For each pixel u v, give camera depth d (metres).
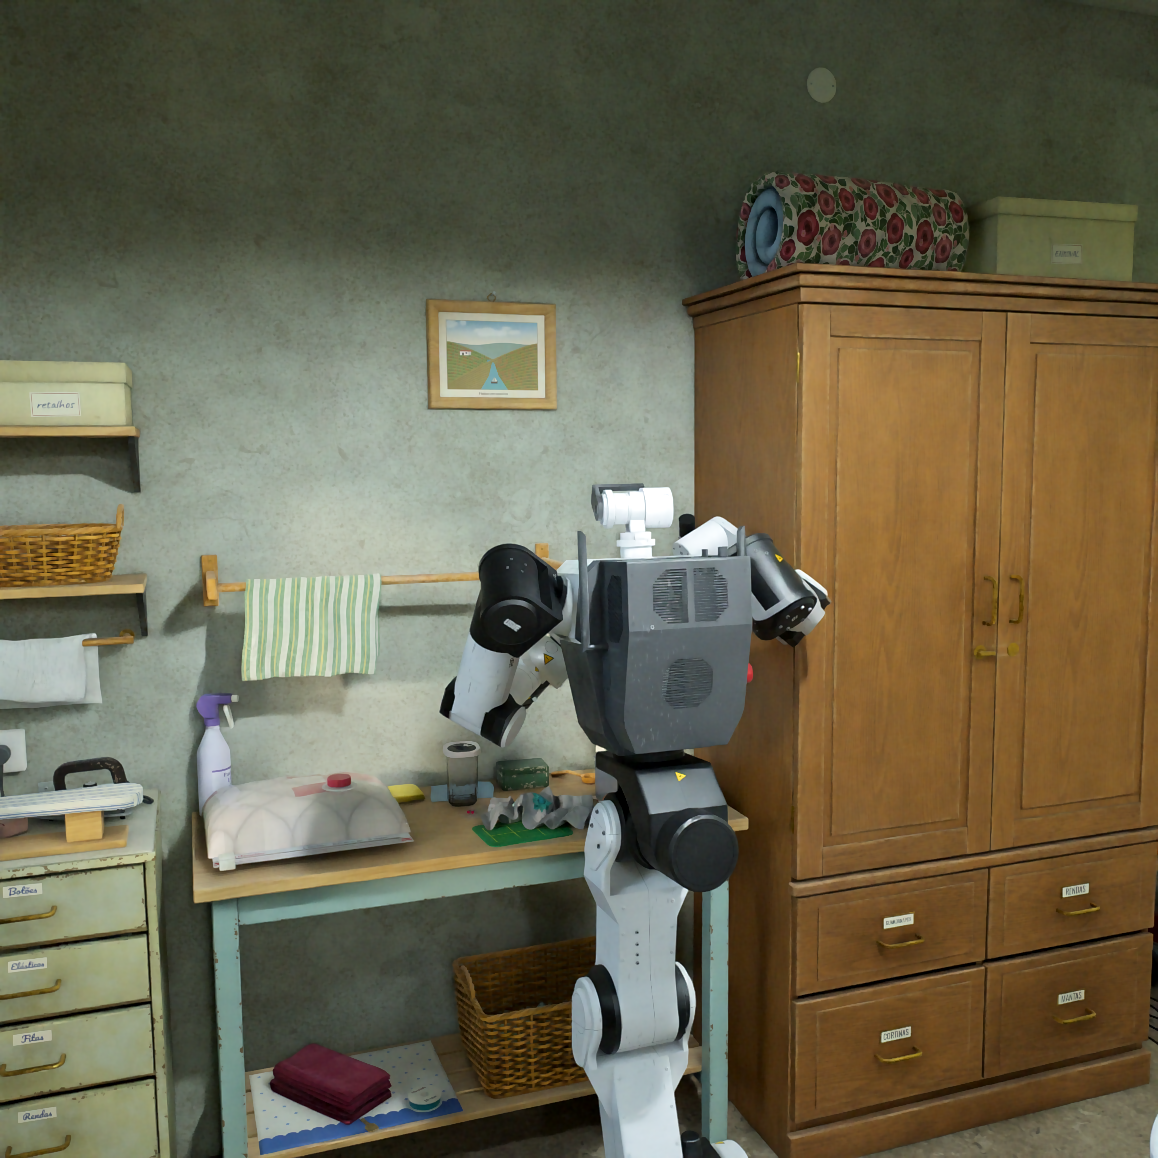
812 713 2.337
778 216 2.401
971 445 2.414
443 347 2.507
